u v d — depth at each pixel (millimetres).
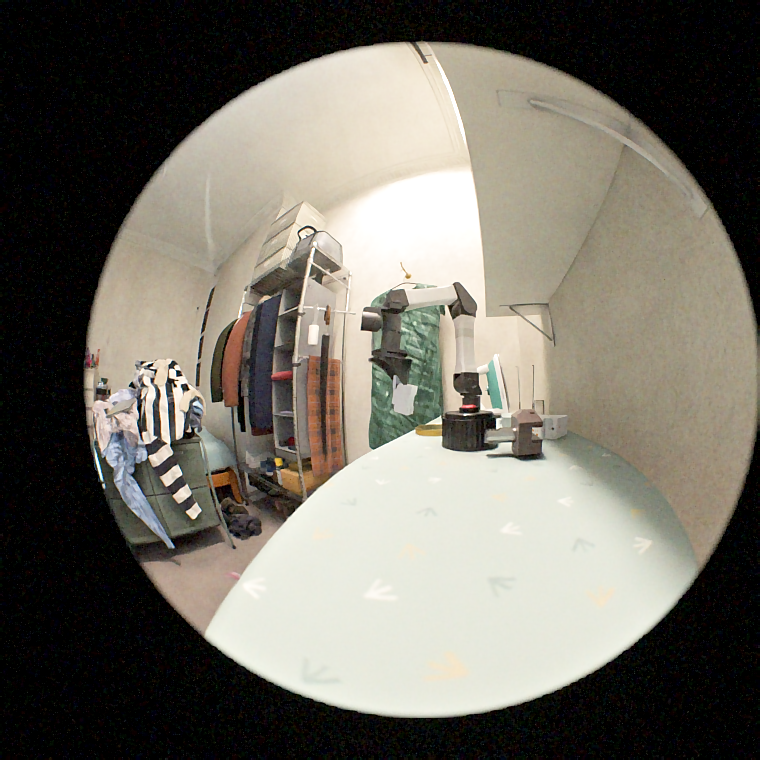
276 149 675
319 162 1038
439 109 603
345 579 58
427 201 1291
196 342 1885
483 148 116
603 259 197
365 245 1417
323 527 98
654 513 51
